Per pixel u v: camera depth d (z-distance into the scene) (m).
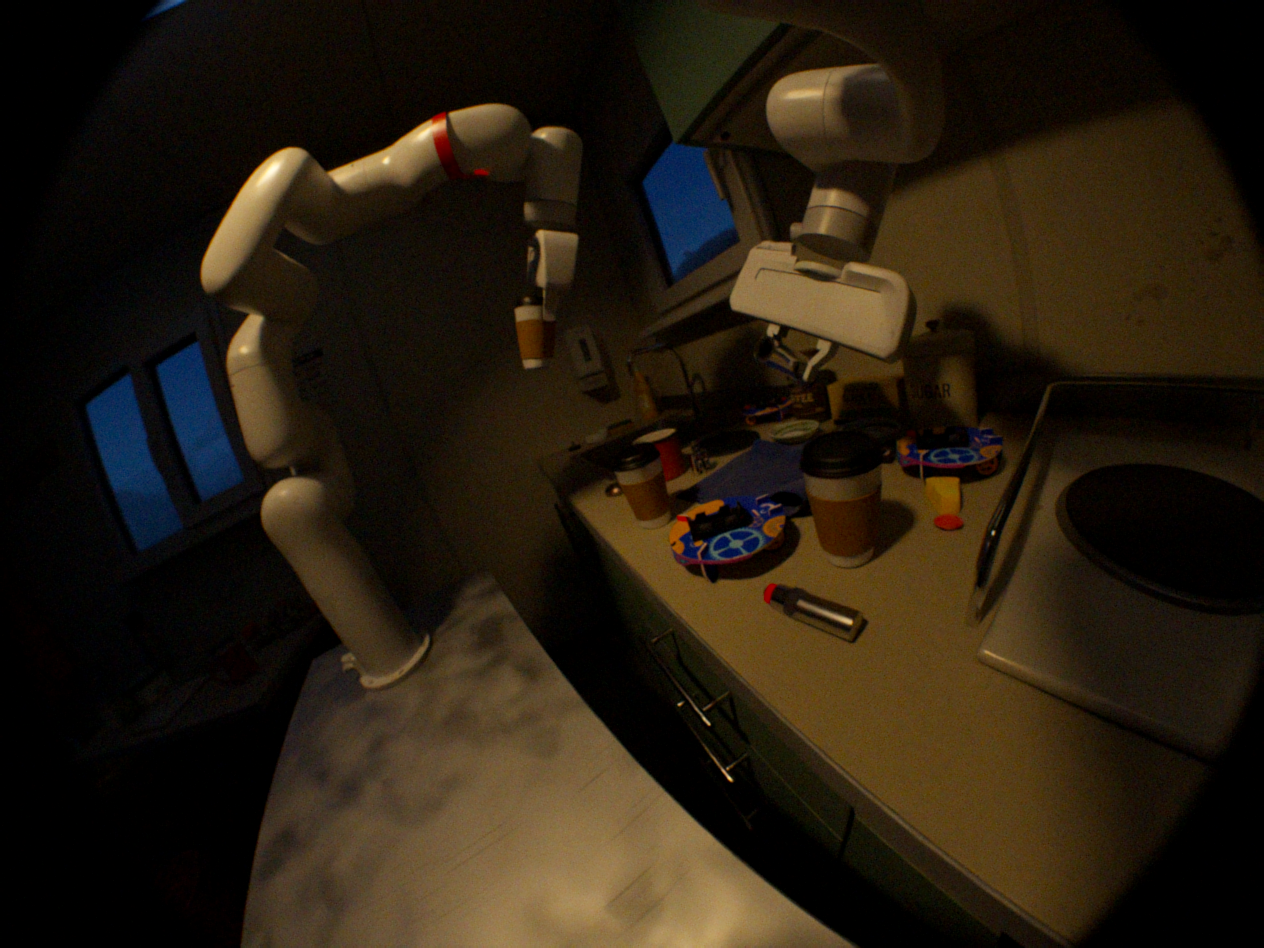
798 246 0.609
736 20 0.234
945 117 0.274
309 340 0.848
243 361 0.258
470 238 1.034
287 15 0.250
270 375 0.284
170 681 0.461
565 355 1.241
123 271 0.433
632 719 0.986
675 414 1.239
